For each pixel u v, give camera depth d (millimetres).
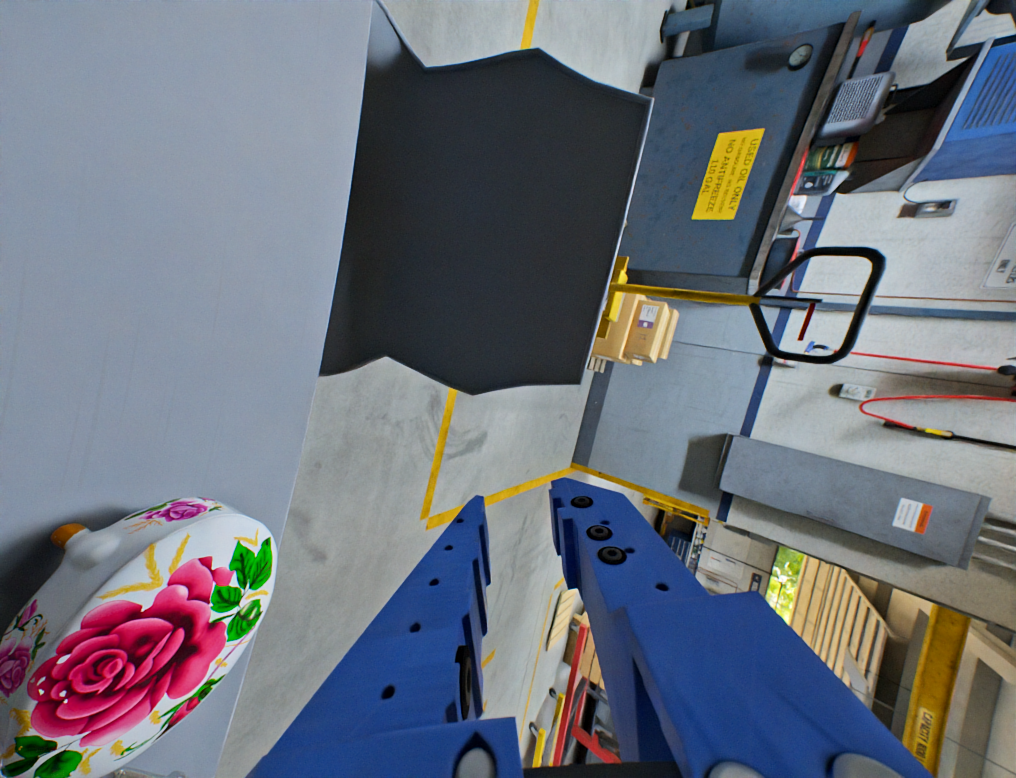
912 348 2584
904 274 2612
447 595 76
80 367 200
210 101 217
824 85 2267
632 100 521
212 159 220
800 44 2334
